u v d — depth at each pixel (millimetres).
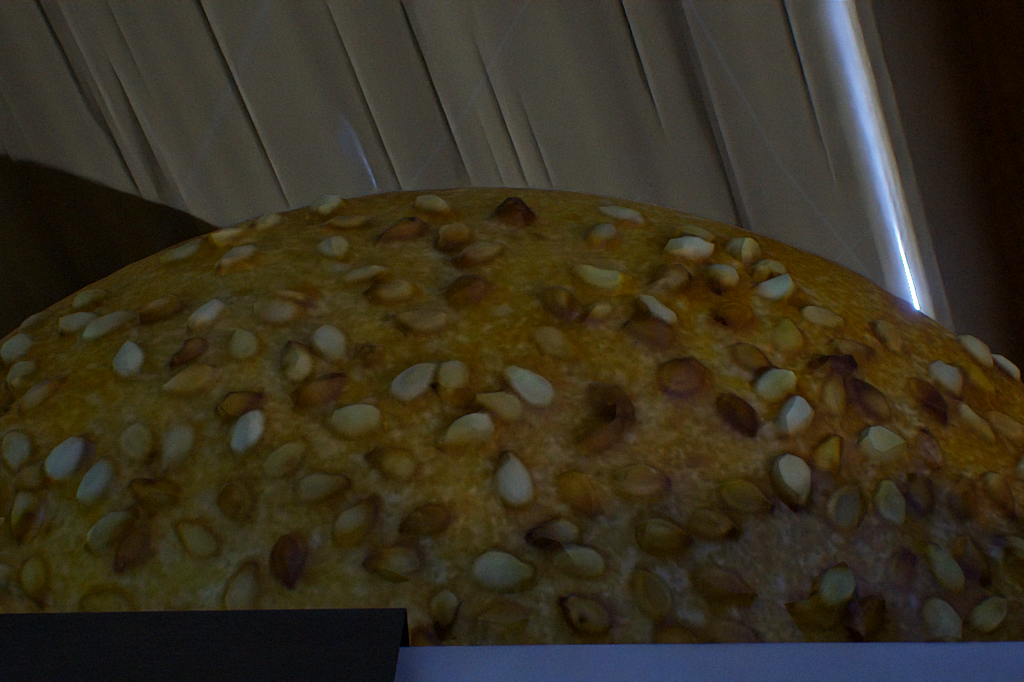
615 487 104
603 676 61
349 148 201
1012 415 115
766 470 106
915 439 110
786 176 201
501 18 194
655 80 196
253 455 105
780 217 204
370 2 193
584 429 105
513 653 63
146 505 105
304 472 104
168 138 201
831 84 196
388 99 198
